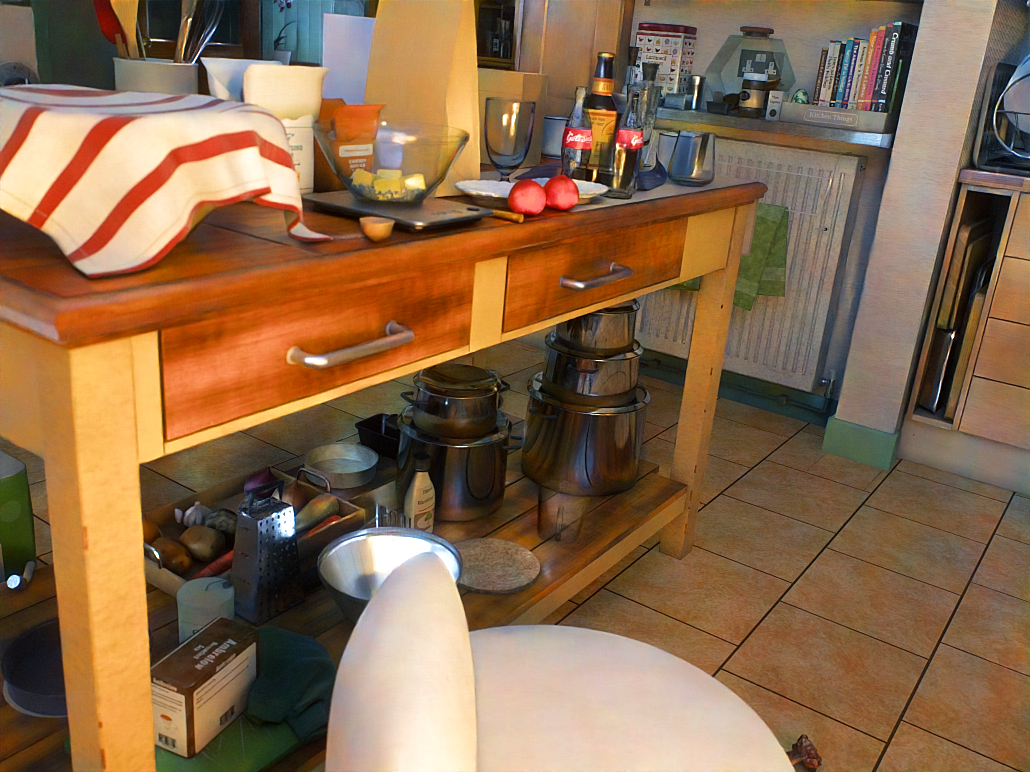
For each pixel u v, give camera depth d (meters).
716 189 1.849
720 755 1.008
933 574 2.320
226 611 1.474
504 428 1.975
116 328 0.830
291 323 1.033
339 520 1.822
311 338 1.065
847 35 2.895
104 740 0.967
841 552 2.389
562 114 3.427
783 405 3.250
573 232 1.425
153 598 1.606
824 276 2.982
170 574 1.600
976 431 2.816
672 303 3.313
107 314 0.815
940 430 2.913
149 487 2.402
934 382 2.888
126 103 1.081
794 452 2.981
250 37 4.796
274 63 1.360
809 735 1.721
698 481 2.232
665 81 3.146
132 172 0.879
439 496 1.926
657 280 1.767
